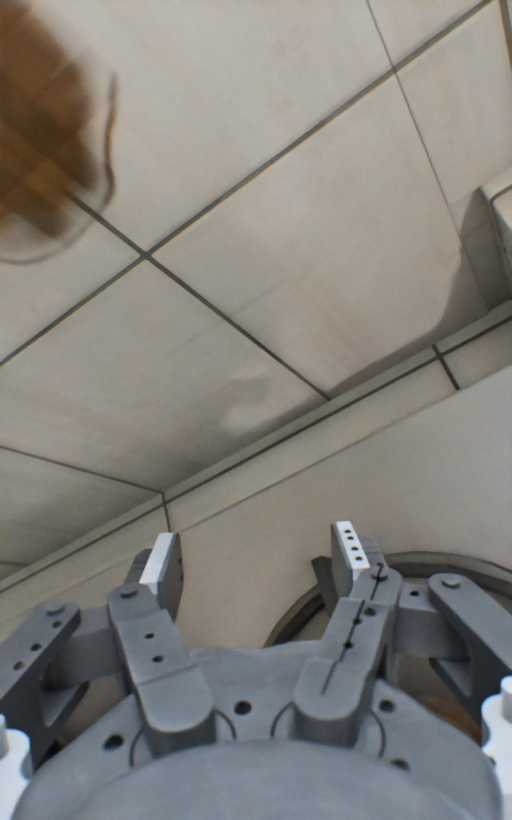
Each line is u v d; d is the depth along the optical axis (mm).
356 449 344
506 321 423
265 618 337
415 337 431
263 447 501
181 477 528
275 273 327
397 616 145
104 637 143
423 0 219
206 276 314
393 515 317
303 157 265
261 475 492
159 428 441
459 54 243
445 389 430
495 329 425
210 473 523
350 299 368
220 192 269
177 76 218
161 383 390
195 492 524
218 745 67
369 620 123
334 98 244
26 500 482
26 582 605
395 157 280
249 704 106
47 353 332
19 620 449
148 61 211
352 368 444
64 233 265
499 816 86
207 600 363
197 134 241
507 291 426
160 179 254
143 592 150
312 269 333
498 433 302
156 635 122
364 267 345
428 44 235
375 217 311
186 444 475
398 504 318
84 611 151
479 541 289
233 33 210
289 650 125
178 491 536
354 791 61
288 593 335
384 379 460
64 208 252
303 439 482
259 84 230
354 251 330
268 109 240
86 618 148
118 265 290
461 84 255
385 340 422
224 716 104
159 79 217
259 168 264
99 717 376
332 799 59
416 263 355
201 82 223
